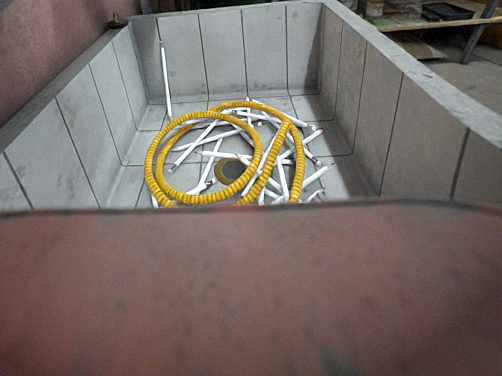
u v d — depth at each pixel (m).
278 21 0.665
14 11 0.377
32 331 0.086
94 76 0.488
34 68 0.406
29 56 0.398
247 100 0.682
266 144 0.565
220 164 0.530
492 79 1.683
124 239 0.102
